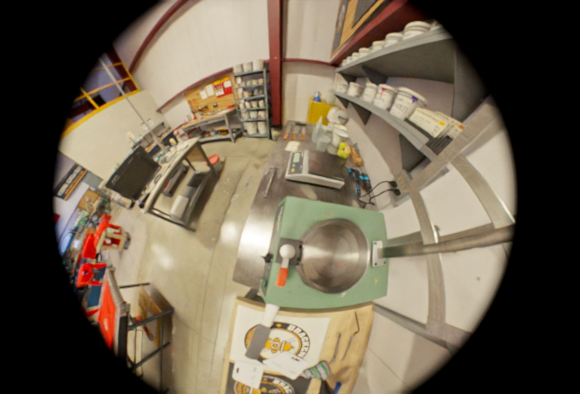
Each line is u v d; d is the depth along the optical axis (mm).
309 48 619
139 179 514
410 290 112
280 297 186
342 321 196
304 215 303
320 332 180
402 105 126
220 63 811
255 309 244
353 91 421
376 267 204
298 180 506
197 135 2201
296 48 650
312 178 472
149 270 645
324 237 249
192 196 1282
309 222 292
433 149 84
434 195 126
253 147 2152
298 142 705
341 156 626
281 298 185
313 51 656
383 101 206
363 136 610
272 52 666
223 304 727
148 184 538
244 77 1197
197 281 825
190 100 1404
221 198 1499
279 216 332
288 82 1305
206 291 779
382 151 418
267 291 196
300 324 210
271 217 427
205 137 2342
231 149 2160
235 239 1205
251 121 2015
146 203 443
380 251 211
